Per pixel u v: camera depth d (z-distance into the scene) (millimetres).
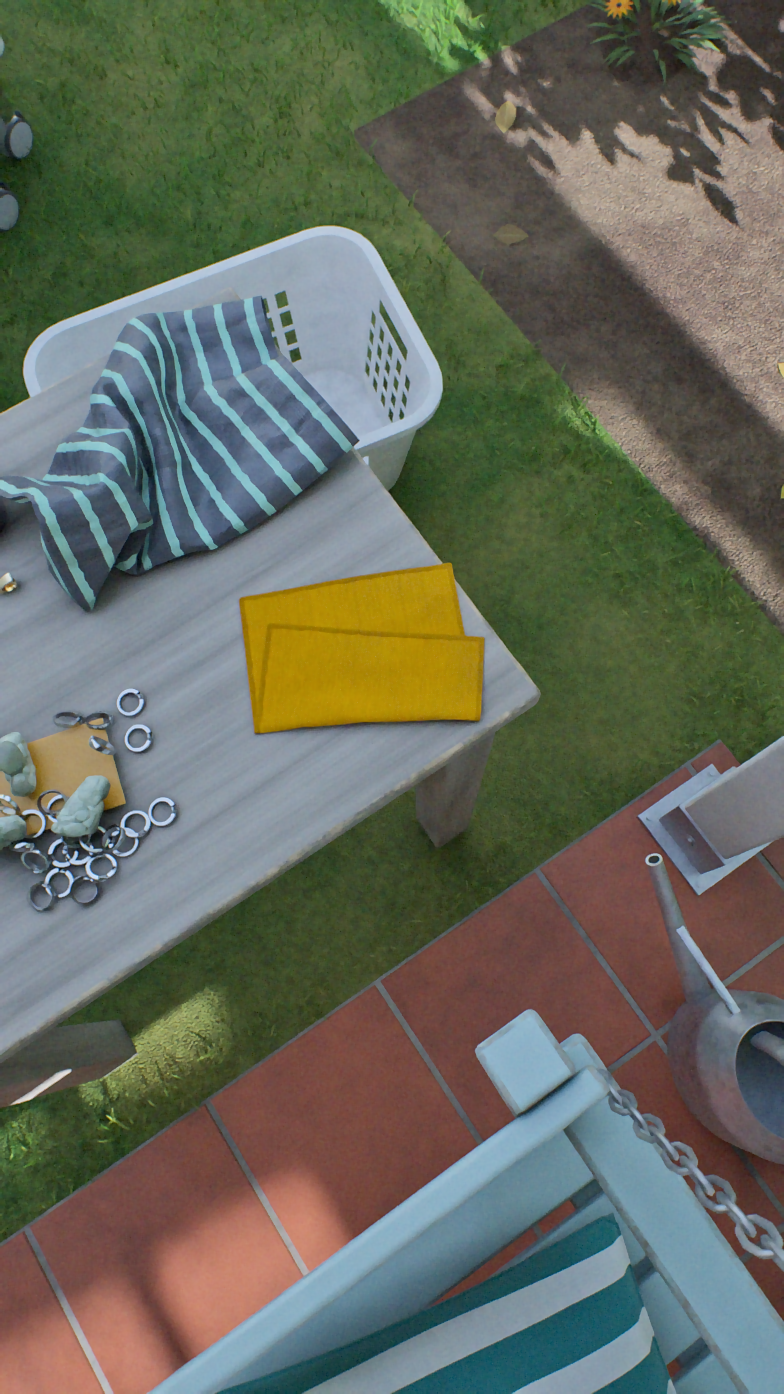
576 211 1827
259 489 804
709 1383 872
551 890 1458
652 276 1780
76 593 773
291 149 1872
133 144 1895
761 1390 668
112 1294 1308
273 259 1493
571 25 1964
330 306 1609
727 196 1831
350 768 759
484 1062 499
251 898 1461
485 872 1466
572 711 1538
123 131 1905
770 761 1035
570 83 1920
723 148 1864
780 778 1038
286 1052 1395
